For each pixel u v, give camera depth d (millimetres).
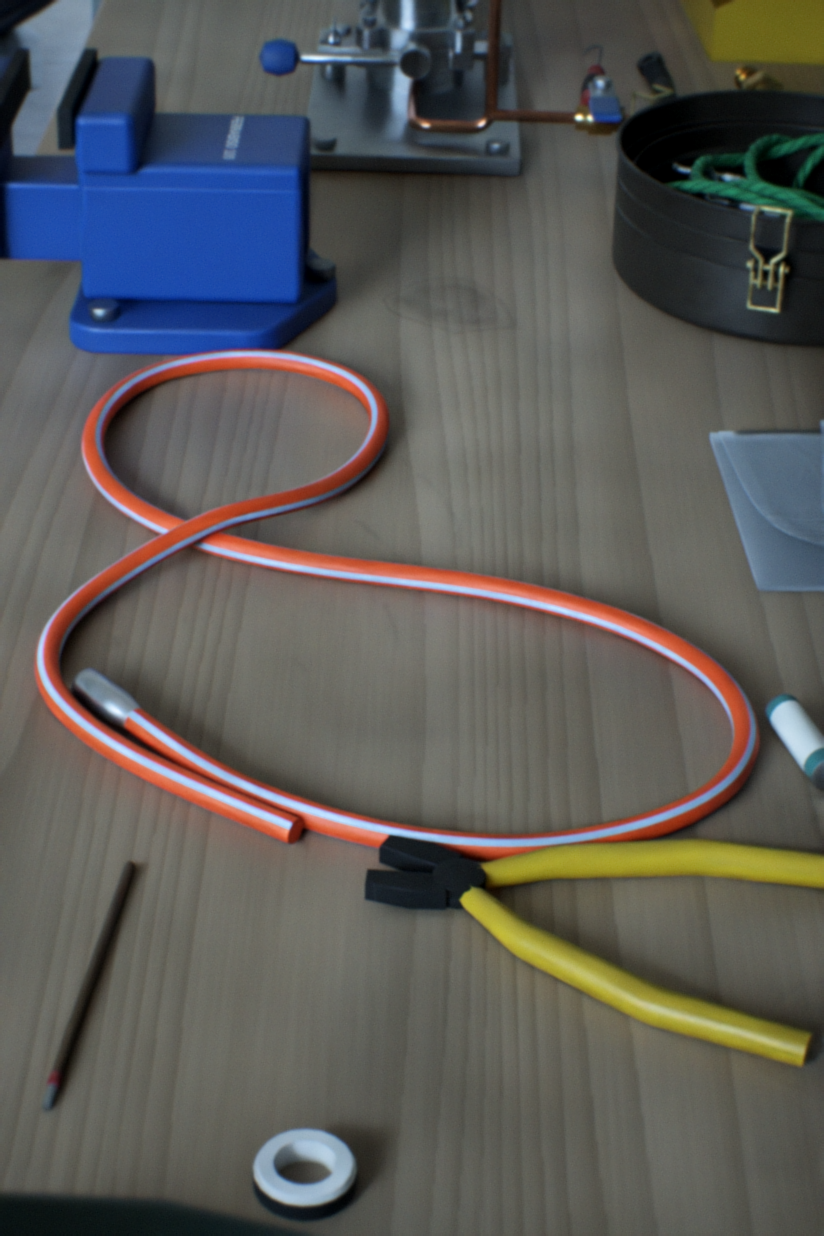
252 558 1066
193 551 1083
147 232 1252
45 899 867
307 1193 732
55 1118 770
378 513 1116
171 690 986
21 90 1272
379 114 1544
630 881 886
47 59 4423
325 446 1172
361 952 847
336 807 920
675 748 960
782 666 1014
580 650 1020
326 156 1482
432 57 1563
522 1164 758
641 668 1009
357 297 1324
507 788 934
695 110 1411
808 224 1241
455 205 1443
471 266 1365
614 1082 792
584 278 1355
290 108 1585
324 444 1174
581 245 1396
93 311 1249
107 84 1249
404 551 1087
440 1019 818
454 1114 778
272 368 1238
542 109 1596
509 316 1307
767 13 1680
